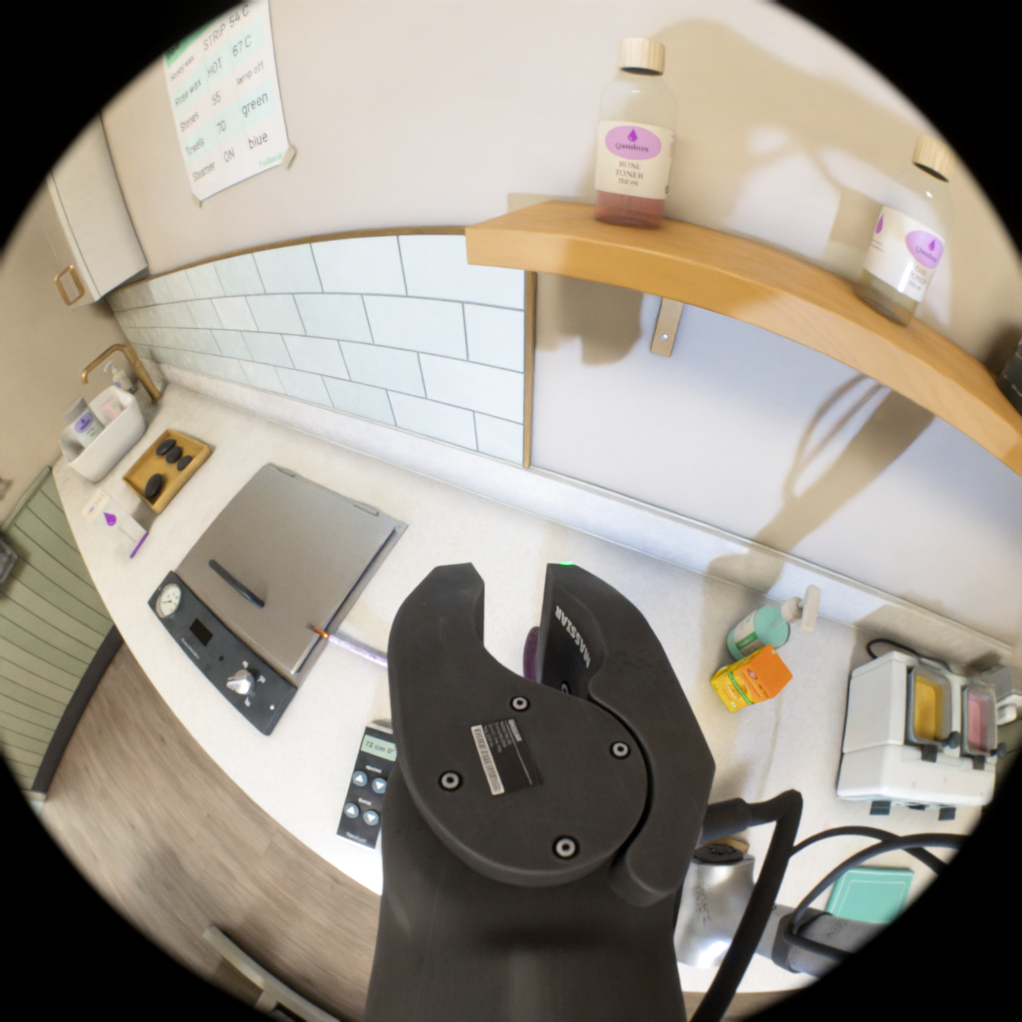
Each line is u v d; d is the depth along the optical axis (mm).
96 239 372
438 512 602
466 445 556
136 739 915
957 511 241
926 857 53
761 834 283
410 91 204
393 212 317
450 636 95
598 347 357
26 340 509
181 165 304
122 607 467
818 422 293
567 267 174
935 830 185
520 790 55
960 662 344
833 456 306
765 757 347
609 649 92
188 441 730
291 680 424
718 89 133
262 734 366
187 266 481
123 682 1061
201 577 502
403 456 640
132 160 295
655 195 165
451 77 187
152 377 1036
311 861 777
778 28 71
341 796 339
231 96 207
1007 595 231
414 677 80
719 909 156
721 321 278
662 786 54
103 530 461
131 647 423
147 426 823
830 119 108
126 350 739
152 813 734
